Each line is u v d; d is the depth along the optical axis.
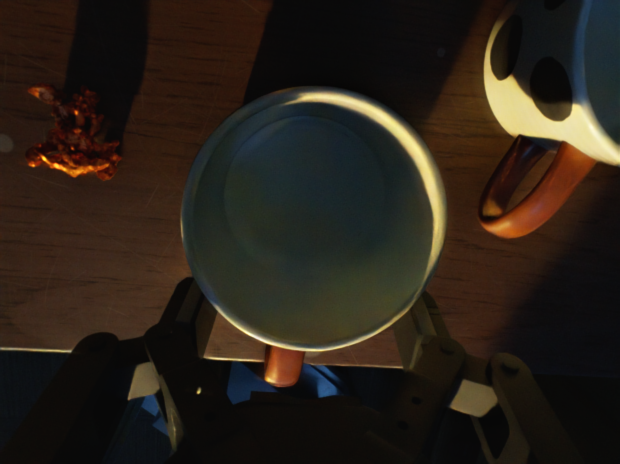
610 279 0.234
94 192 0.193
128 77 0.181
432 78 0.194
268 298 0.169
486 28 0.191
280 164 0.191
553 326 0.239
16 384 1.075
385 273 0.169
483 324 0.234
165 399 0.112
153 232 0.201
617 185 0.219
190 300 0.143
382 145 0.164
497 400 0.125
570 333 0.242
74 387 0.106
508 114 0.184
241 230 0.196
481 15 0.189
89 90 0.181
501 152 0.208
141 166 0.192
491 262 0.224
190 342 0.124
